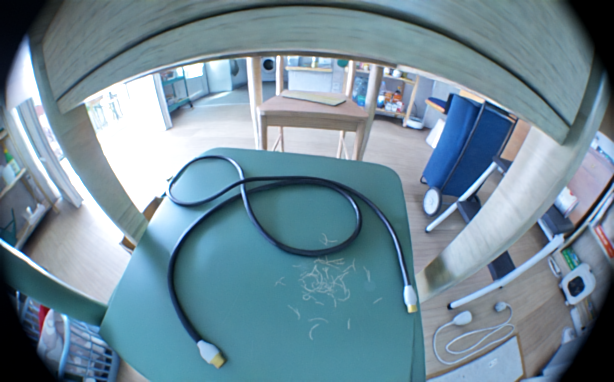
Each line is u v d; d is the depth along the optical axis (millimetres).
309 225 204
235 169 281
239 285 143
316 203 232
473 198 736
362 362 93
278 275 155
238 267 157
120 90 1286
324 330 117
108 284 377
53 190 542
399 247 175
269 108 552
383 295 140
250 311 125
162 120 1458
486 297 428
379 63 309
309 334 114
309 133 1478
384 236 194
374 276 156
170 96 1985
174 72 1968
